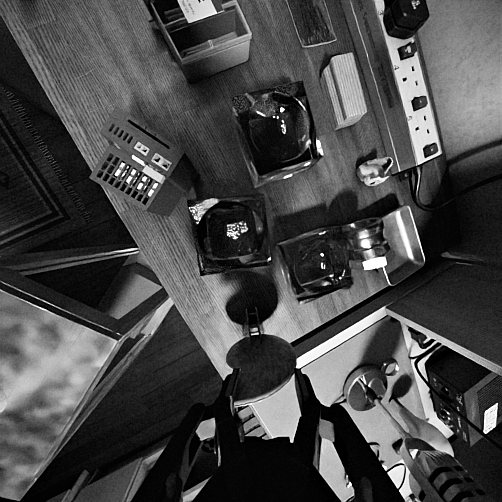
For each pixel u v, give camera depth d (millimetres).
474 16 202
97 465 996
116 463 1018
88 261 489
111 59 188
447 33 230
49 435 300
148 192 166
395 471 395
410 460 201
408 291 321
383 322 316
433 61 257
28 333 272
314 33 224
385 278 271
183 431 98
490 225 284
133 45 190
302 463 76
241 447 85
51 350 283
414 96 223
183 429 99
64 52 179
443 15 224
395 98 223
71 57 181
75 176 786
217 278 247
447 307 257
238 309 259
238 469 73
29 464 300
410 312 280
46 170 756
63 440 387
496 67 206
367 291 301
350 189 268
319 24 225
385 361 331
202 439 107
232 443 87
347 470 90
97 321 314
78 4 175
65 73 182
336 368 310
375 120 260
